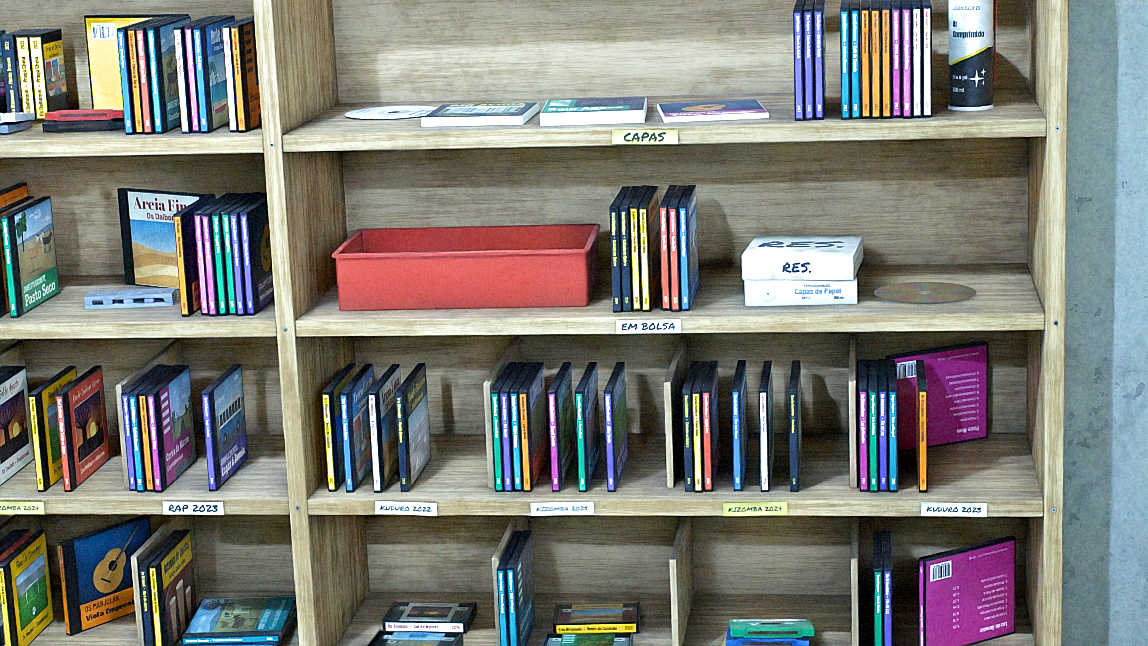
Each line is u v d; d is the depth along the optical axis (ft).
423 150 9.241
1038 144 8.378
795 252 8.422
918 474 8.460
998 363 9.140
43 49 8.940
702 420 8.501
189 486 8.893
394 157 9.264
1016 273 8.829
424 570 9.669
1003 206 8.990
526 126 8.311
